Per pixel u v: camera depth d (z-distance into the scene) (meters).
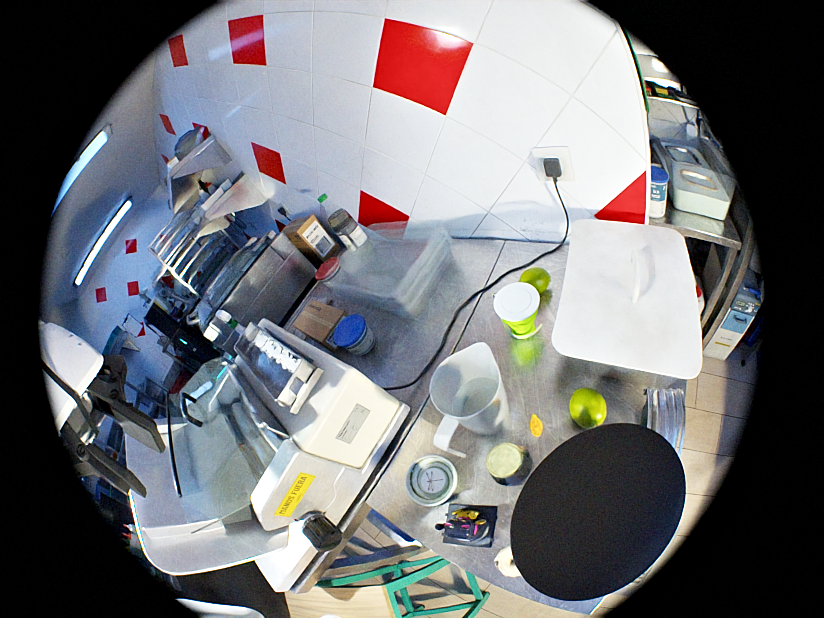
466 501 0.363
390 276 0.839
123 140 0.800
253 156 0.961
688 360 0.212
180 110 0.798
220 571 0.674
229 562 0.213
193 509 0.276
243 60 0.470
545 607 0.476
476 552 0.295
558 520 0.074
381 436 0.475
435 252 0.802
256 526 0.312
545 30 0.205
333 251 1.157
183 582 0.406
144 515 0.200
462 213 0.732
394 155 0.663
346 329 0.675
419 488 0.407
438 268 0.751
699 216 0.439
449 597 0.704
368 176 0.788
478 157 0.543
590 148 0.361
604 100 0.259
